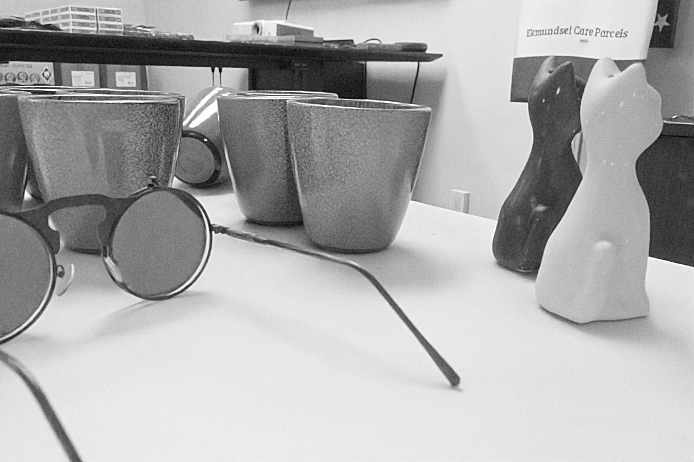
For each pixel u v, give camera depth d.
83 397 0.206
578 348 0.253
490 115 2.302
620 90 0.253
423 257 0.372
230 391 0.212
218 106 0.421
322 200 0.358
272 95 0.492
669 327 0.277
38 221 0.247
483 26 2.275
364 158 0.343
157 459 0.174
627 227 0.273
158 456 0.176
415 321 0.276
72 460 0.142
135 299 0.293
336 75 2.689
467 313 0.287
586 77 1.808
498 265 0.361
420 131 0.355
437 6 2.427
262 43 2.072
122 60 2.181
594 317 0.269
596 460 0.179
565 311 0.276
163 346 0.245
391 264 0.357
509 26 2.191
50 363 0.228
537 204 0.340
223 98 0.411
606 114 0.260
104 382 0.216
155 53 2.141
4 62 1.943
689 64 1.761
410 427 0.193
